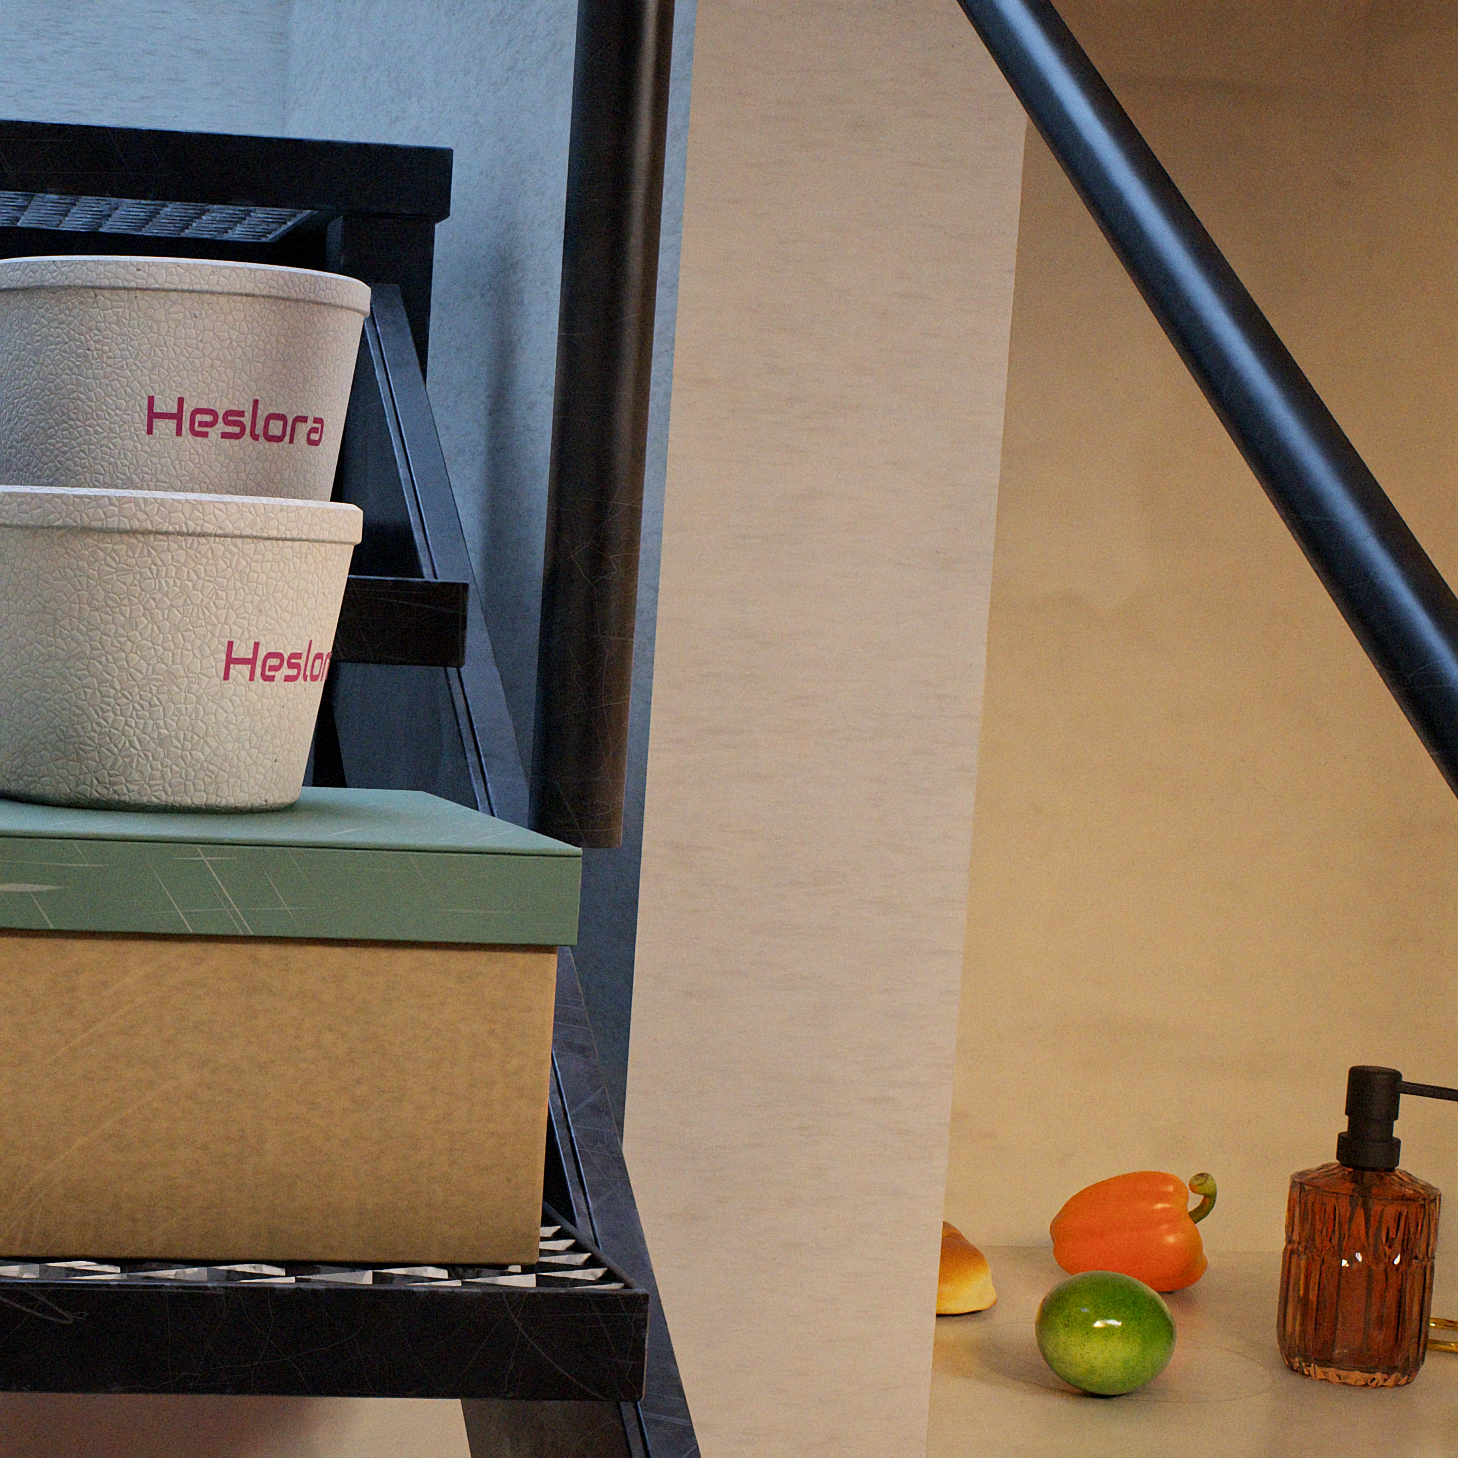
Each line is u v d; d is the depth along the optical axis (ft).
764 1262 3.614
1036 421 6.761
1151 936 6.919
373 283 4.253
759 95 3.467
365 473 4.107
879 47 3.477
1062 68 2.073
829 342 3.507
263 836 2.618
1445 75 6.789
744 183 3.476
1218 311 1.825
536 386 4.140
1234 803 6.909
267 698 2.818
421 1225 2.678
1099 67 6.694
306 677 2.854
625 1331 2.622
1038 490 6.778
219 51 6.465
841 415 3.517
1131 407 6.783
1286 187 6.772
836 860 3.573
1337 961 6.979
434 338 4.829
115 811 2.806
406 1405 3.580
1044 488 6.779
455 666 3.447
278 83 6.486
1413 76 6.780
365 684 4.051
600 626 3.258
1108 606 6.825
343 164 4.236
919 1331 3.646
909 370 3.521
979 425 3.538
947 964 3.602
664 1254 3.598
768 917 3.570
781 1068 3.591
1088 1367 5.287
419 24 5.044
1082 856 6.880
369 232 4.266
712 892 3.559
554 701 3.278
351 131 5.650
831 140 3.482
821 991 3.587
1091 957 6.908
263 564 2.773
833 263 3.497
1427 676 1.558
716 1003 3.574
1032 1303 6.108
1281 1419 5.314
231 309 3.477
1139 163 1.963
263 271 3.477
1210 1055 6.966
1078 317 6.747
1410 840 6.969
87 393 3.509
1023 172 6.698
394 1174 2.670
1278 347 1.796
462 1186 2.679
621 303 3.224
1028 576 6.796
